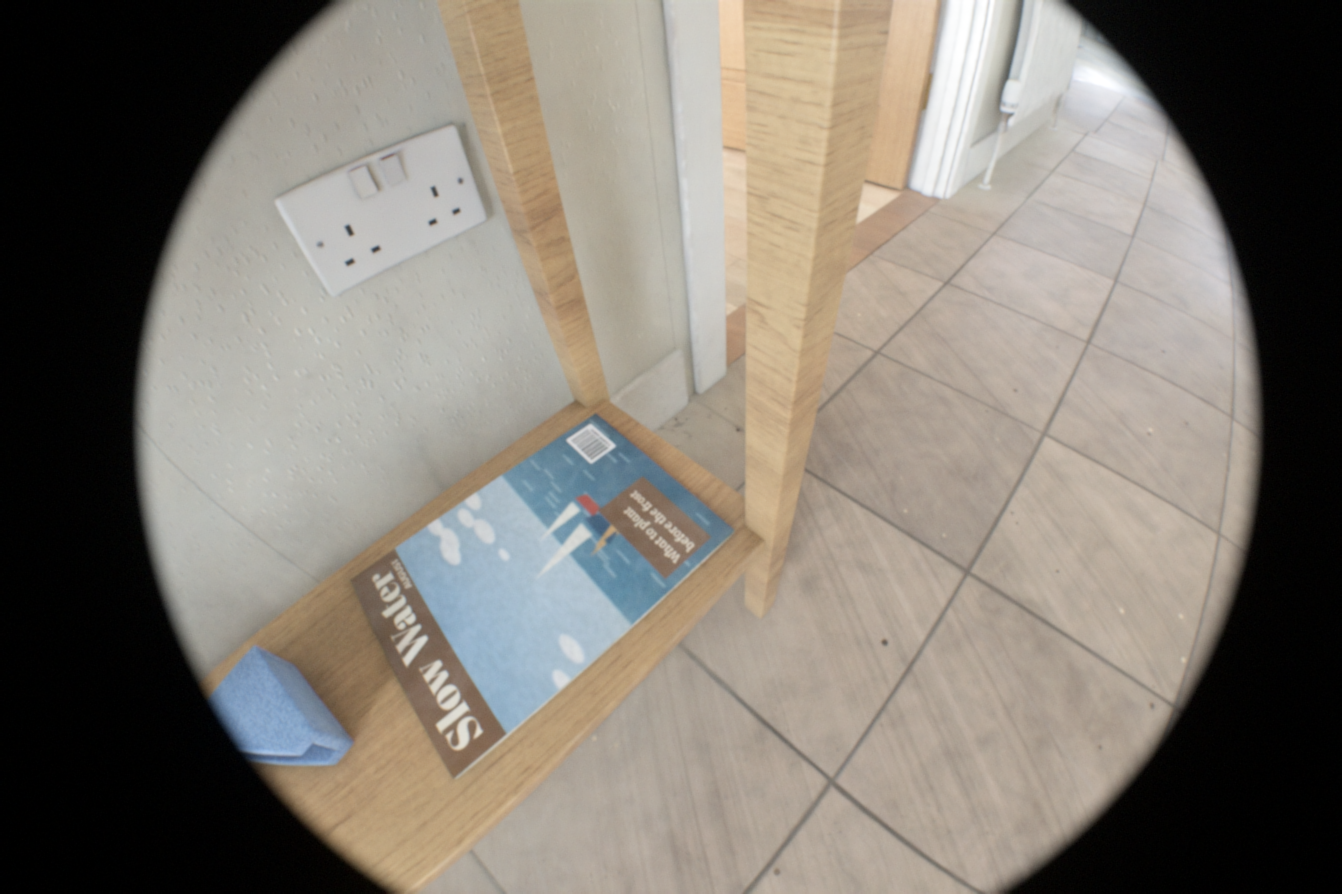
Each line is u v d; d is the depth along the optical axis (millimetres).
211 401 321
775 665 541
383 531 504
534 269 421
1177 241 1144
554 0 360
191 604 363
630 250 571
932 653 537
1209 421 728
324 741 299
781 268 226
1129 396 778
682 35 449
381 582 411
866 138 192
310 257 326
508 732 330
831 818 437
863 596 588
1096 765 433
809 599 590
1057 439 729
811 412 317
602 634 376
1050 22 1079
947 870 394
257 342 330
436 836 287
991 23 953
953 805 433
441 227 389
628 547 424
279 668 330
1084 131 1740
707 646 560
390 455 468
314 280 342
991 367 841
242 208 280
